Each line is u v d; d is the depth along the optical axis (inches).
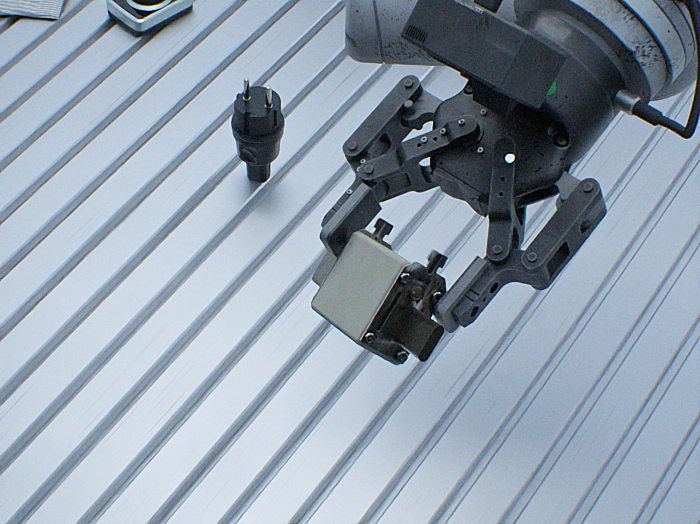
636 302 47.07
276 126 48.24
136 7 54.84
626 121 52.51
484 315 46.59
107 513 41.59
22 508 41.66
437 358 45.45
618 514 41.93
